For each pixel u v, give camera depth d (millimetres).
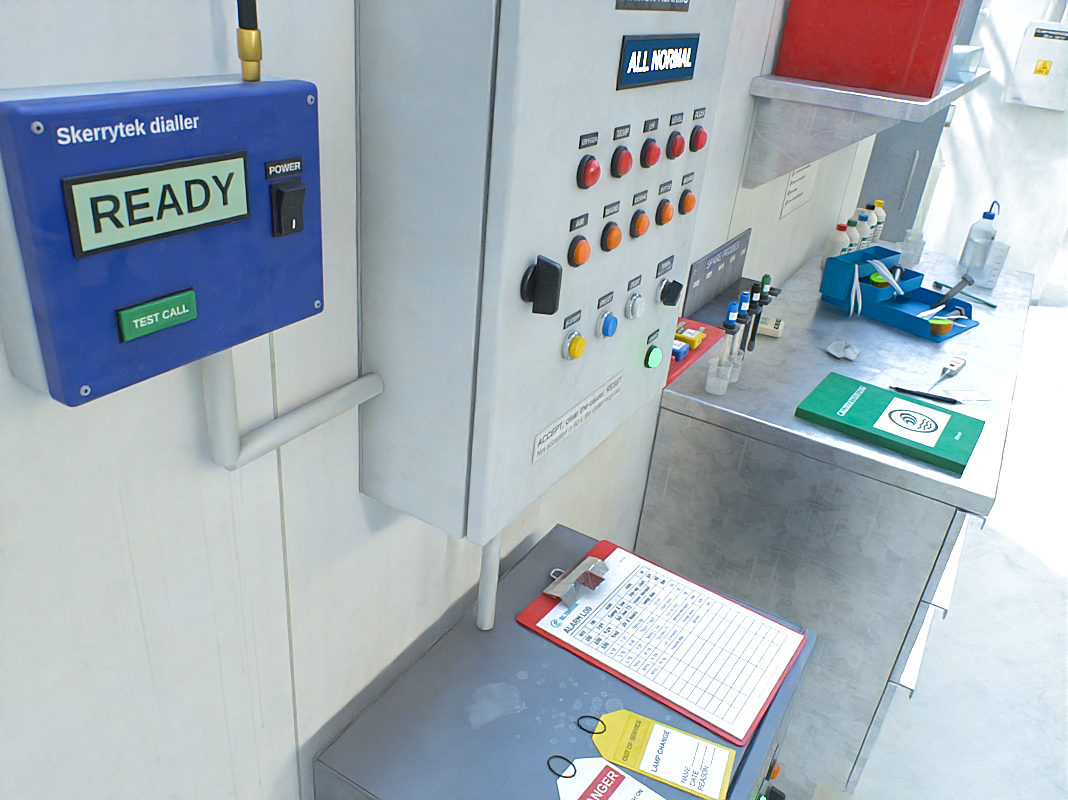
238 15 511
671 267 978
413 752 876
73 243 431
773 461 1552
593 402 897
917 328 2000
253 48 519
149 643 652
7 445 500
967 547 2820
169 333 503
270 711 822
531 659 1009
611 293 845
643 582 1149
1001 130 4998
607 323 837
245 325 554
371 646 954
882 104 1404
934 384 1737
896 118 1403
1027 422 3733
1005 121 4971
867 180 3001
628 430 1516
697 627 1079
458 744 890
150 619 644
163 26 502
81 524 563
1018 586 2654
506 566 1223
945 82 1803
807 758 1765
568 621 1066
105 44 475
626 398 990
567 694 966
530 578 1142
